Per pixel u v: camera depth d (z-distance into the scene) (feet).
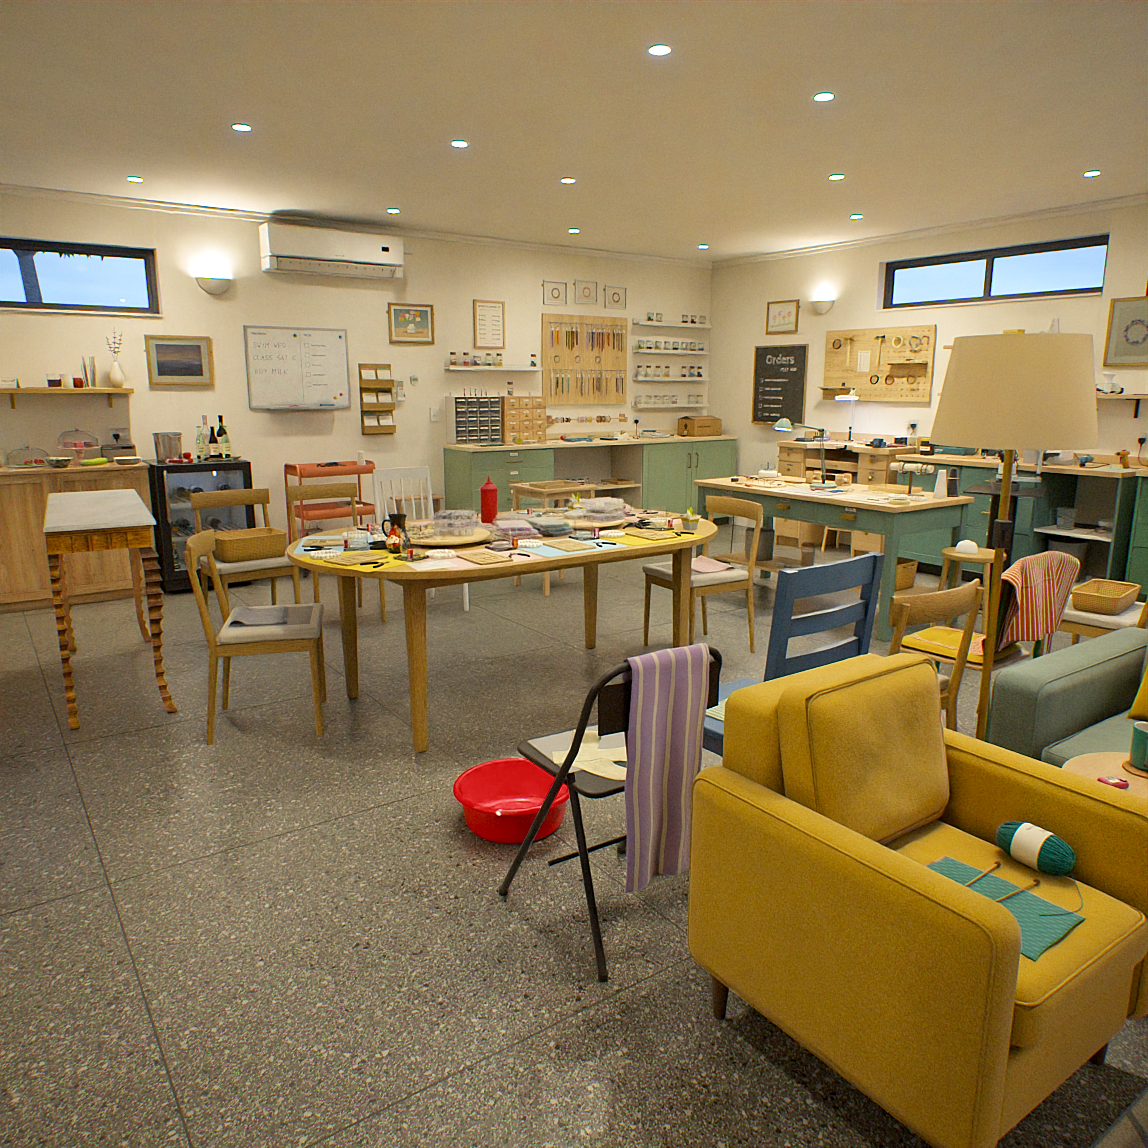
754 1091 5.800
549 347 25.630
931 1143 4.842
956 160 15.546
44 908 7.800
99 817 9.435
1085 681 8.408
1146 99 12.203
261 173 16.633
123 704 12.751
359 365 22.485
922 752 6.291
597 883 8.211
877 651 15.369
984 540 20.147
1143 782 6.505
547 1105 5.684
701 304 28.821
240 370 20.871
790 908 5.448
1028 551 19.382
